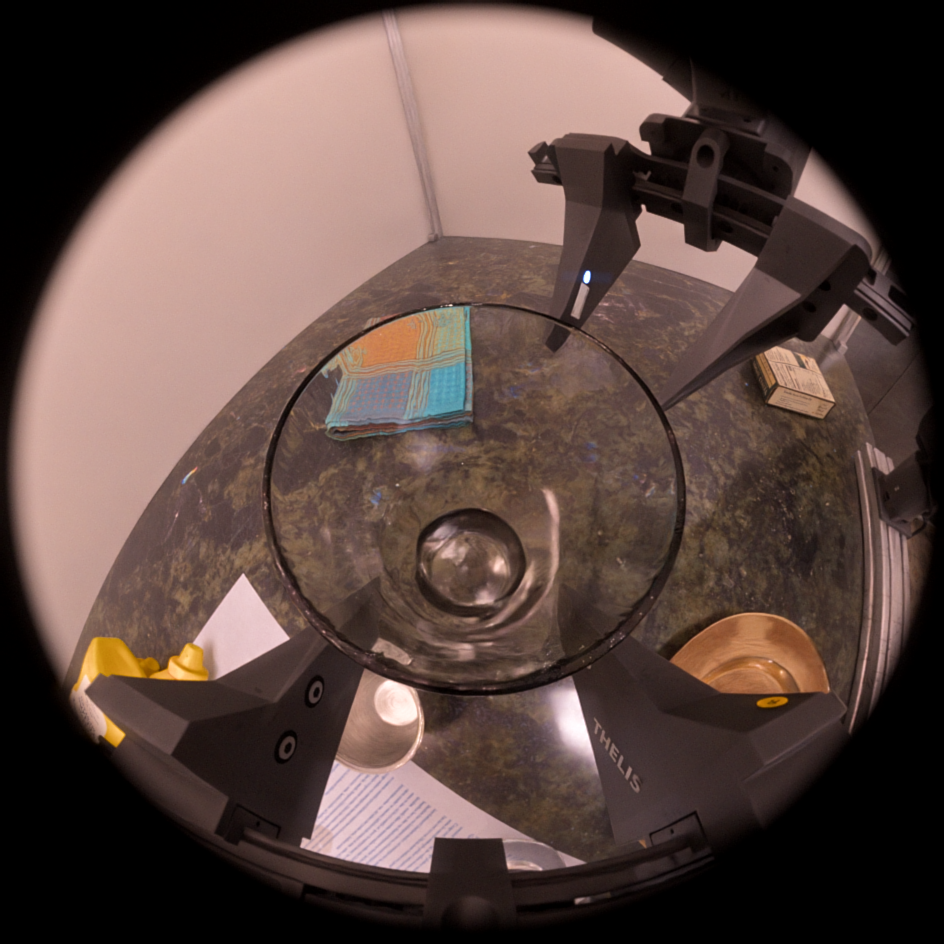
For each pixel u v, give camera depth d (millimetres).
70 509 217
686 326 374
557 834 124
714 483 249
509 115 360
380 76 300
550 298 439
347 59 233
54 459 185
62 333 155
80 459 224
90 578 252
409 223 589
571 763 155
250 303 393
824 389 241
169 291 271
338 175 392
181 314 302
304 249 427
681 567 217
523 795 146
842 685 117
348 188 424
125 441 286
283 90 211
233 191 270
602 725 62
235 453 359
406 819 140
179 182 197
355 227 487
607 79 234
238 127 207
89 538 250
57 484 194
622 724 54
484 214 579
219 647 223
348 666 72
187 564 277
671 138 61
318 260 461
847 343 485
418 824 138
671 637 191
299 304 474
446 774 161
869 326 396
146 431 314
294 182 339
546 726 173
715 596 198
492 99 340
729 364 84
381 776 161
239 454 357
